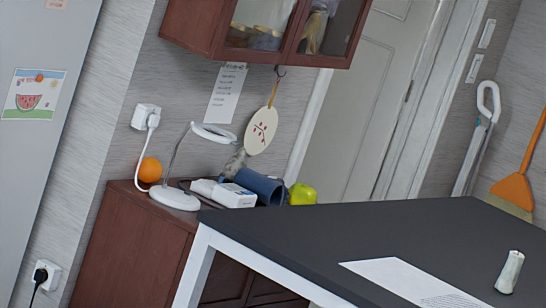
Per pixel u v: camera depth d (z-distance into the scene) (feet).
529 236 17.108
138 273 15.110
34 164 15.100
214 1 14.670
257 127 16.948
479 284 14.543
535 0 20.983
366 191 20.669
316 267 13.361
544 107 20.762
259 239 13.612
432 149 20.536
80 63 15.058
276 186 16.100
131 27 14.984
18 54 14.314
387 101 20.485
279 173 17.846
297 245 13.817
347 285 13.153
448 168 21.304
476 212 17.392
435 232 15.903
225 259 15.429
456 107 20.774
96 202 15.325
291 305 16.812
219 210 14.081
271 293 16.405
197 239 13.927
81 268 15.484
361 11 16.544
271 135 17.236
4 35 14.071
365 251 14.355
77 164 15.352
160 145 15.802
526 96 21.064
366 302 12.948
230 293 15.758
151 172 15.461
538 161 20.980
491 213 17.591
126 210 15.181
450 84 20.289
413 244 15.159
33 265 15.663
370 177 20.635
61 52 14.776
